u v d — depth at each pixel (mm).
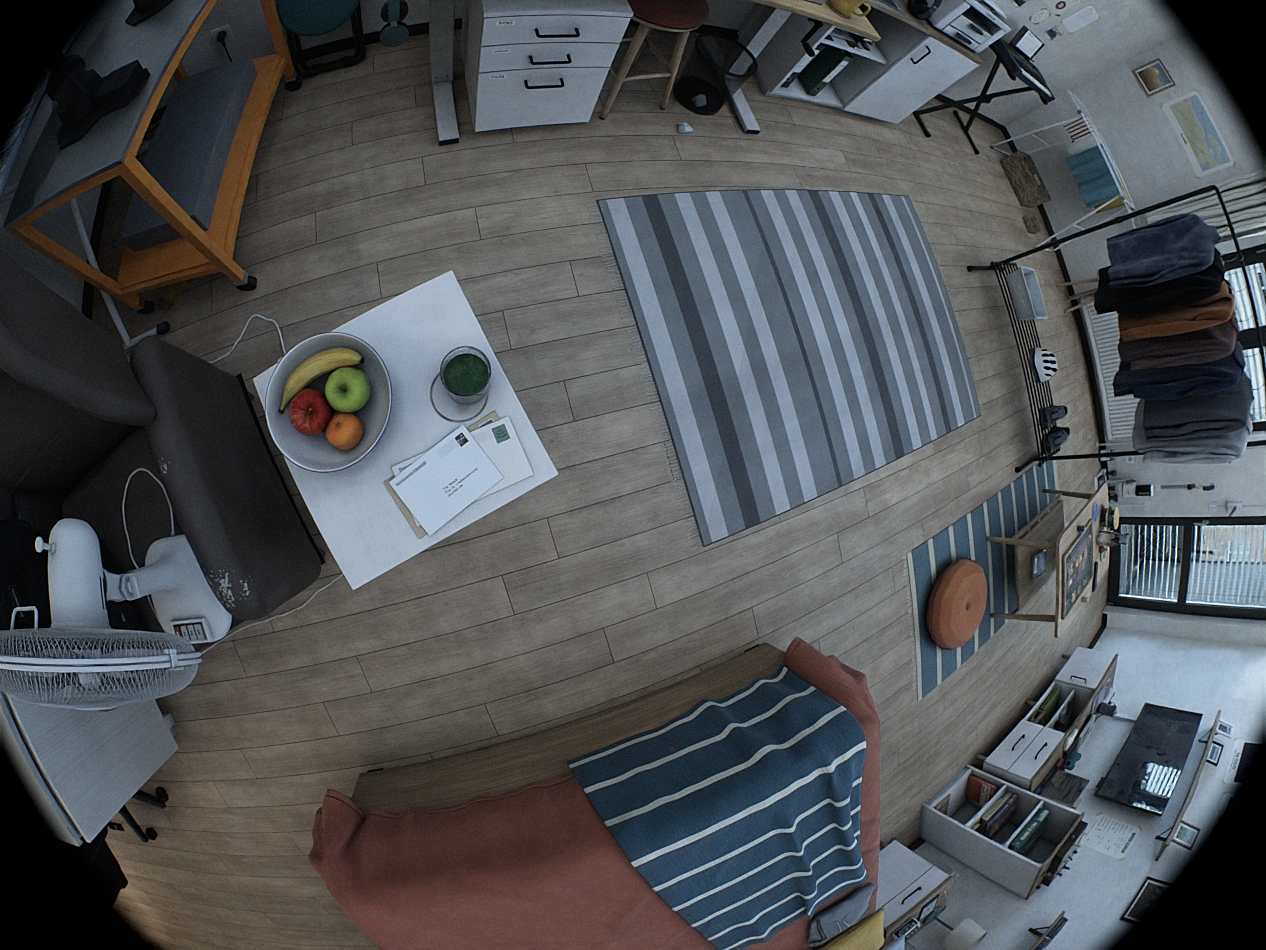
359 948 939
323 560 1056
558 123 1371
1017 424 2135
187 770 872
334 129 1189
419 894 623
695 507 1483
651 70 1567
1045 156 2342
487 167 1352
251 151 924
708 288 1549
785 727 1002
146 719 734
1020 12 1188
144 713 738
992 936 868
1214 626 1463
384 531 726
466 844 777
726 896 788
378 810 858
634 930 720
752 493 1547
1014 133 2508
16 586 283
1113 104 1510
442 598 1245
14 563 293
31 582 328
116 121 358
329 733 1091
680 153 1569
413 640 1208
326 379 692
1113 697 1887
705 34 1327
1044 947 579
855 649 1665
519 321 1361
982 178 2308
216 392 803
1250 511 1219
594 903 710
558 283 1402
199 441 660
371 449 658
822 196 1758
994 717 2028
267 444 1025
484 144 1351
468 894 645
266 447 1024
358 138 1218
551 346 1385
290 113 1131
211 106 773
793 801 844
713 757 966
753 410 1568
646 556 1432
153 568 554
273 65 915
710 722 1088
